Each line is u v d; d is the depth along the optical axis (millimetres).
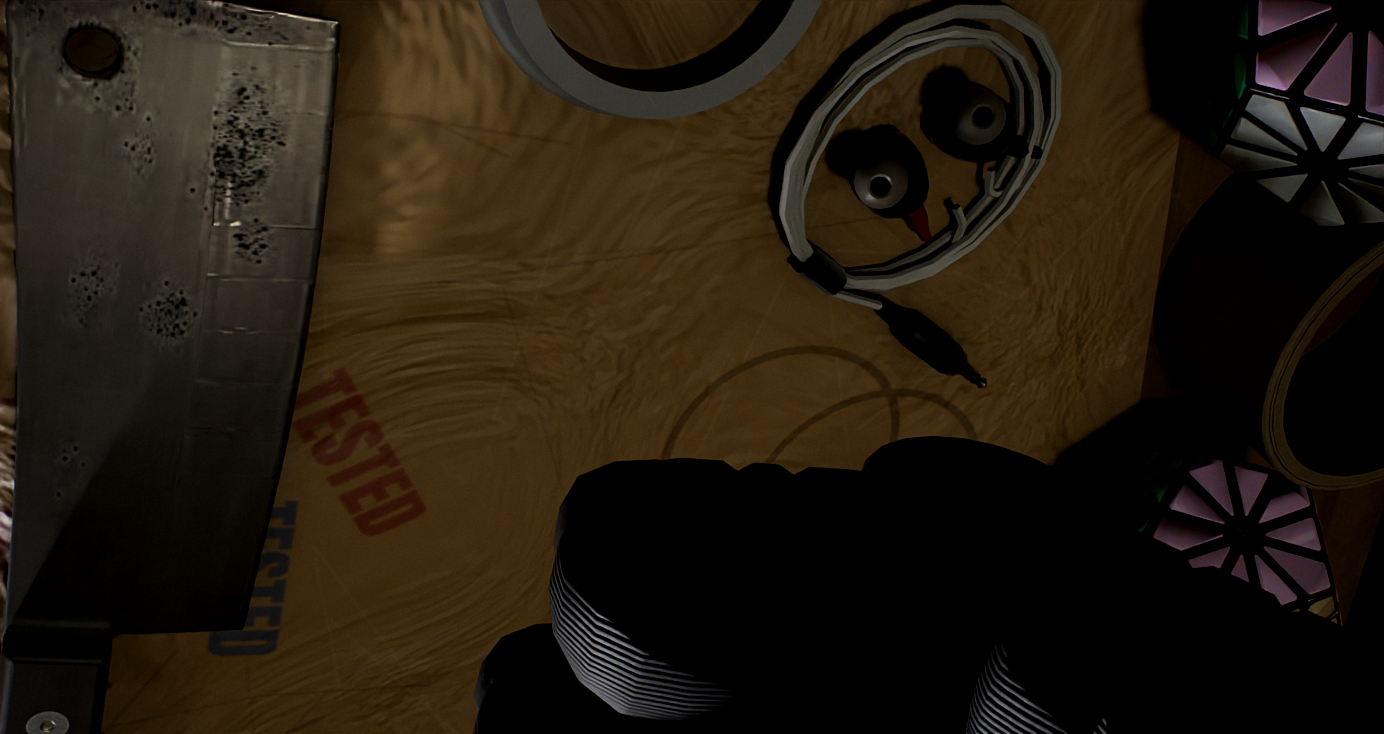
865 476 75
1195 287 363
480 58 279
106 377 284
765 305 337
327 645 352
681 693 69
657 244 317
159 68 257
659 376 339
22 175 258
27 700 311
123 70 255
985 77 321
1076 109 334
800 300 340
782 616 68
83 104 255
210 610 324
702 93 286
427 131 284
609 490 73
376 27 269
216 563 317
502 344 319
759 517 71
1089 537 72
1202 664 65
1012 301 362
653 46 290
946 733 73
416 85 278
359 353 308
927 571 70
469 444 331
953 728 72
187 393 292
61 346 278
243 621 329
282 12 260
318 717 365
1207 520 367
